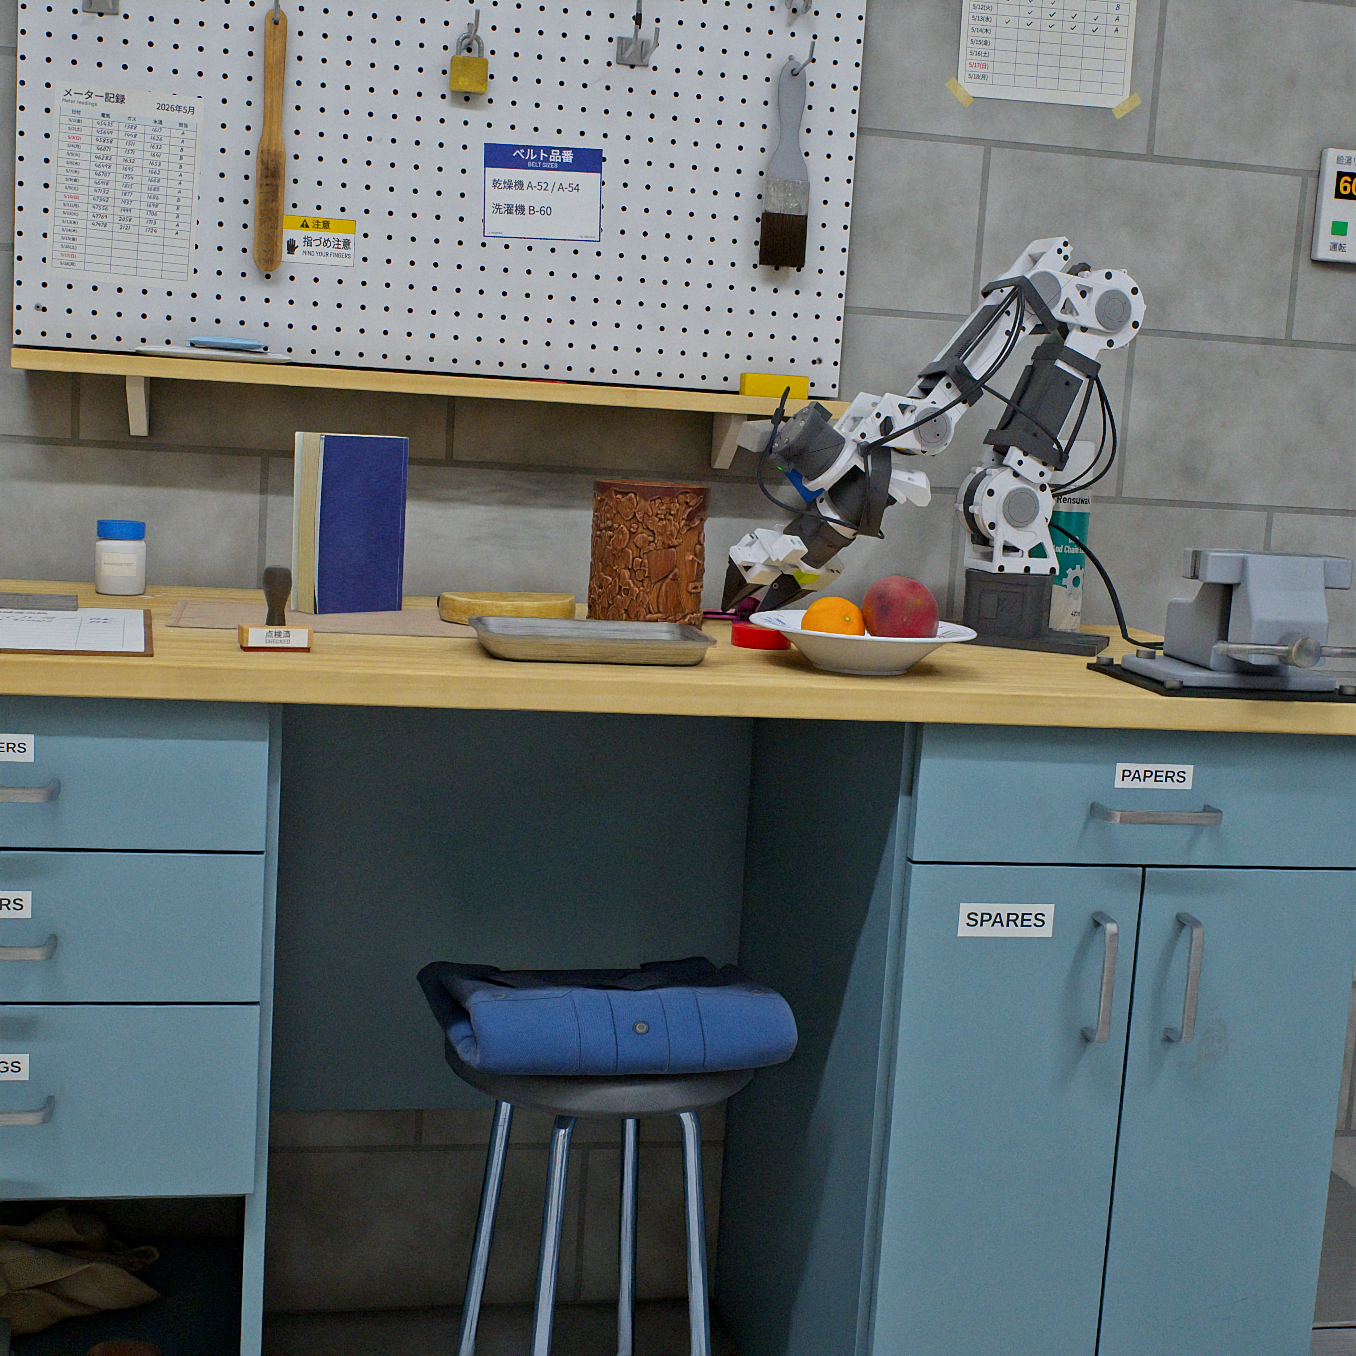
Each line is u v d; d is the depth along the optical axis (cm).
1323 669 244.0
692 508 195.8
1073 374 206.0
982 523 206.2
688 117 216.3
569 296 216.7
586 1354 224.5
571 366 217.9
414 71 209.8
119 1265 205.1
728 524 226.2
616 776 227.5
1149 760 178.1
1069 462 221.9
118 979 162.6
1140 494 235.7
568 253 215.9
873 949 181.9
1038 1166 182.0
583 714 225.6
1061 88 226.2
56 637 165.8
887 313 226.2
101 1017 162.8
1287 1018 184.9
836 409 214.9
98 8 202.4
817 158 219.8
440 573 220.5
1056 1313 184.7
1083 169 228.3
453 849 225.0
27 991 161.2
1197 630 182.8
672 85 215.4
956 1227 181.3
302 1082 225.5
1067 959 179.4
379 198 211.1
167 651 164.2
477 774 224.2
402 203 211.6
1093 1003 180.6
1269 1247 188.2
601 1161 234.9
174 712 160.2
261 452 214.7
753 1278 221.5
